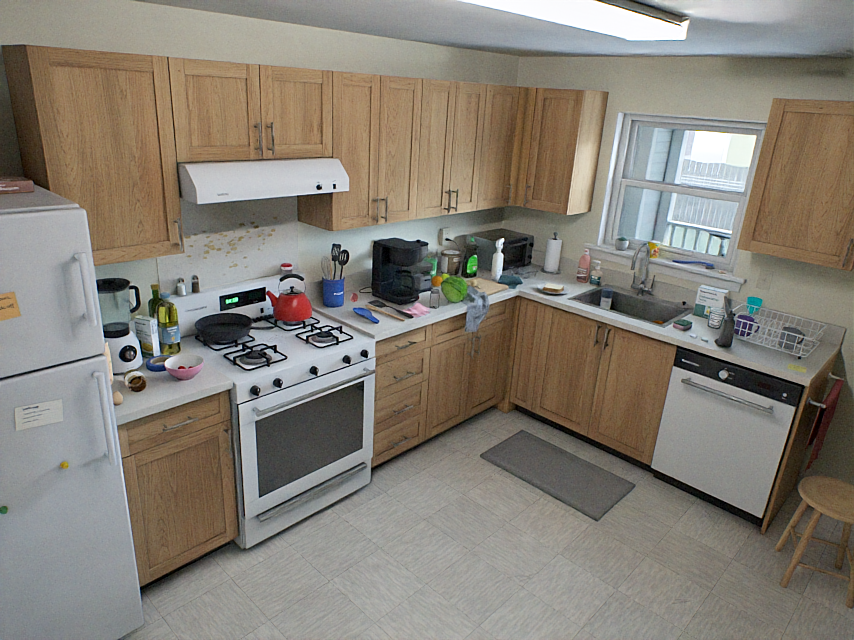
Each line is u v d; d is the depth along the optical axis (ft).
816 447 9.877
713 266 11.802
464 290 11.340
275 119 8.646
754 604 8.752
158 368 8.095
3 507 6.029
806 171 9.502
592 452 12.326
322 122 9.210
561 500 10.732
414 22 8.320
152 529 7.919
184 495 8.132
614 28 5.884
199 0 7.365
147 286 8.975
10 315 5.612
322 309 10.747
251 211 9.858
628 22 5.537
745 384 9.769
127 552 7.209
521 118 12.758
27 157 7.163
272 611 8.158
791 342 9.906
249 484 8.640
